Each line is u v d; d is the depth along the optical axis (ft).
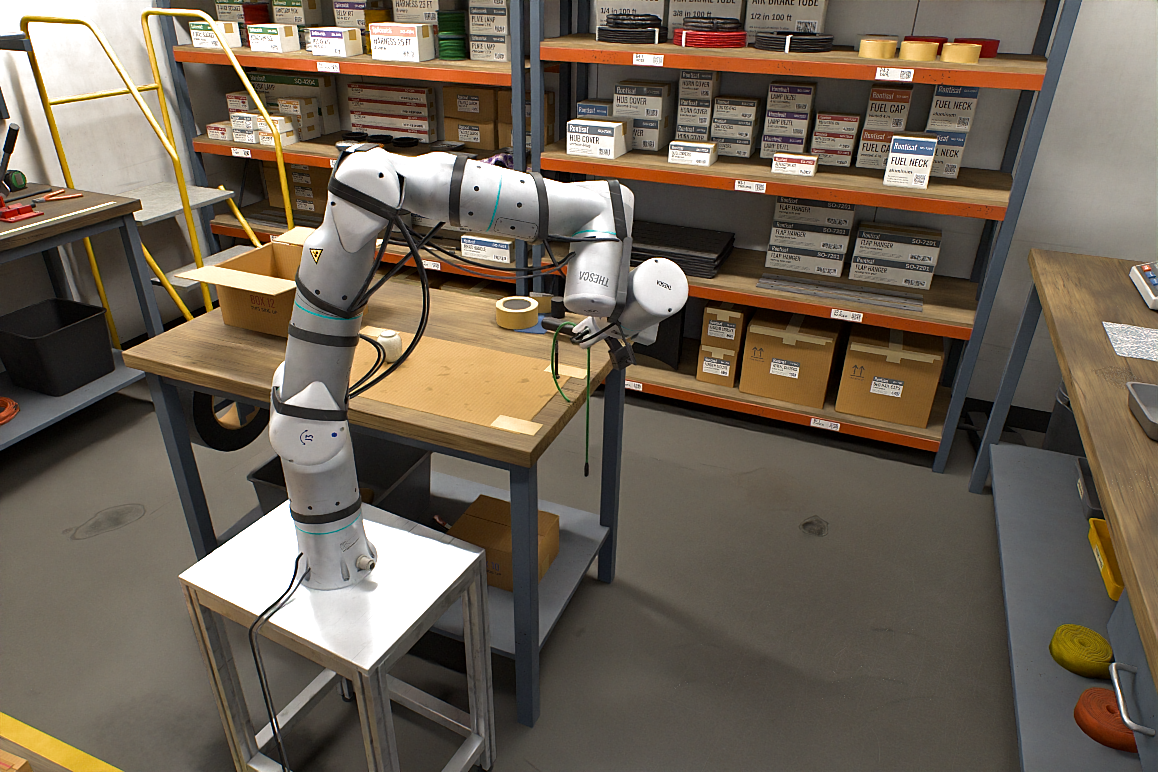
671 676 7.006
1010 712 6.720
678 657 7.199
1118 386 5.544
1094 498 8.231
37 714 6.558
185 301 13.070
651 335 4.604
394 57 10.359
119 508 9.017
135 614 7.570
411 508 7.603
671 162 9.688
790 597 7.906
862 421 10.028
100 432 10.447
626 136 10.031
